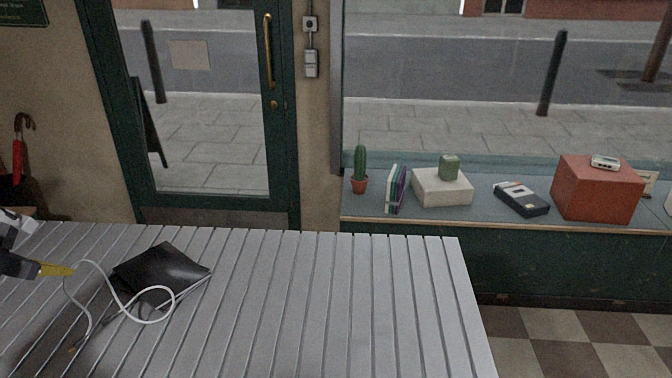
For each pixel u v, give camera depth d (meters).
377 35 8.152
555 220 2.119
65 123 2.516
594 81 5.872
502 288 2.311
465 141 4.179
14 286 1.203
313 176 2.602
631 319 2.299
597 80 5.912
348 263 1.303
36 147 2.611
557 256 2.179
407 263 1.306
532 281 2.273
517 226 2.085
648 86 5.715
